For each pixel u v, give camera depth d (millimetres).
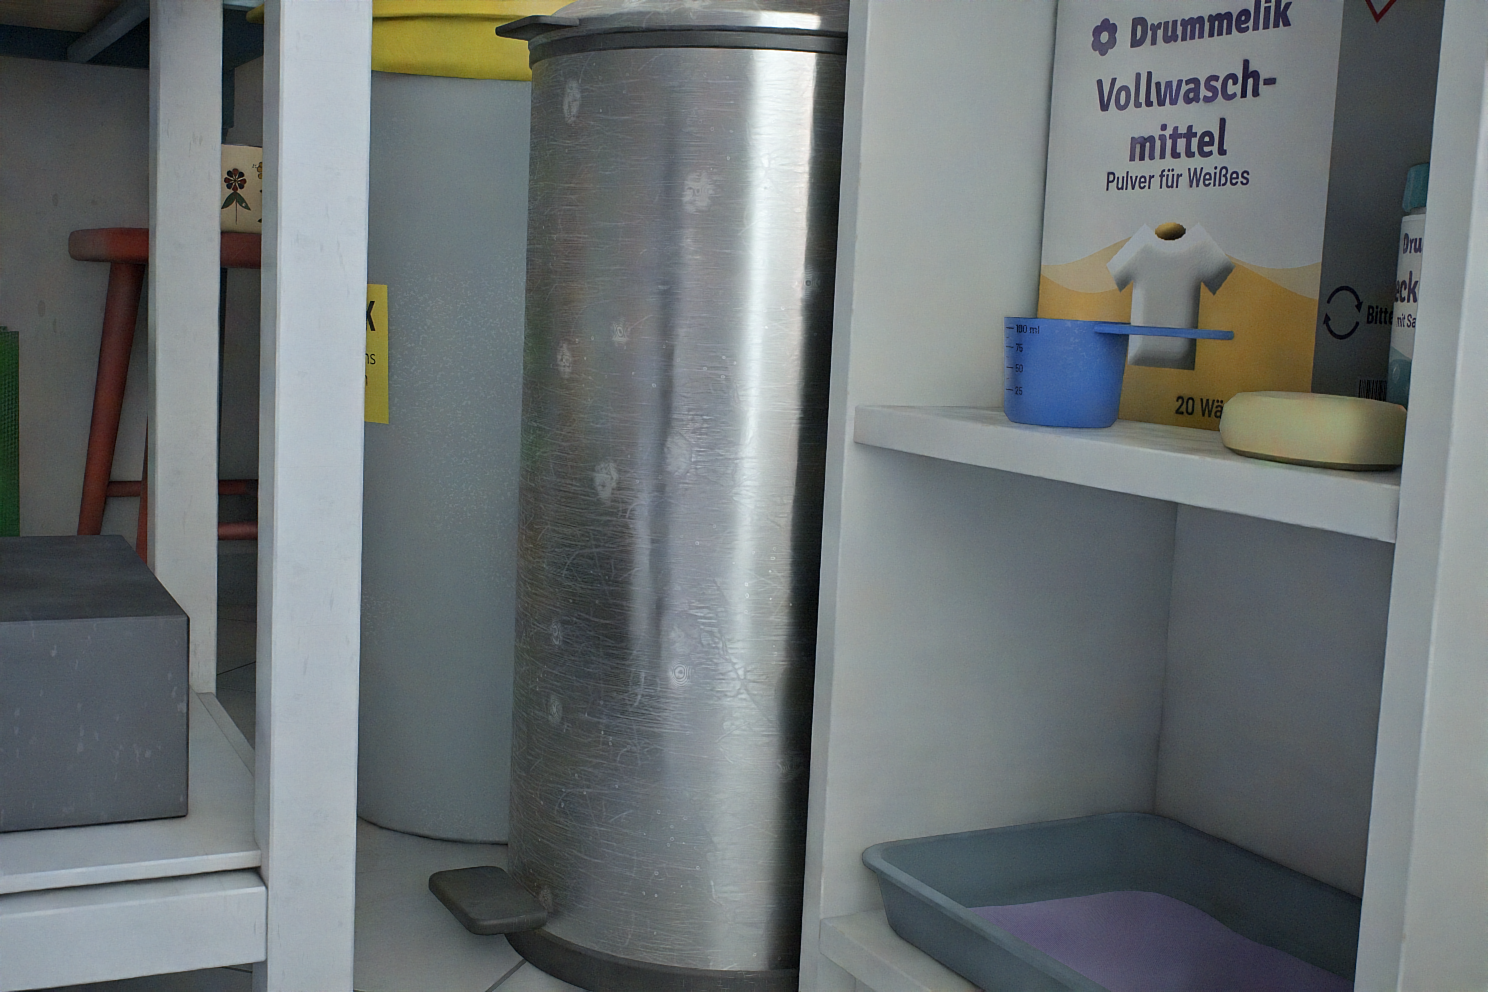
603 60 964
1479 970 609
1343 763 910
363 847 1261
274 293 754
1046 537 976
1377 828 598
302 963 791
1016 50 924
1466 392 568
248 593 2152
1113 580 1003
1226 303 821
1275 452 661
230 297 2104
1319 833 925
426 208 1209
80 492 2051
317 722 780
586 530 996
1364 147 777
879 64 886
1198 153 834
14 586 878
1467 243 561
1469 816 596
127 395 2062
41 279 2002
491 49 1177
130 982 1005
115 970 756
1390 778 592
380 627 1277
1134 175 872
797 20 928
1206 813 1001
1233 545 978
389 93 1209
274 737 772
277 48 742
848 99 897
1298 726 937
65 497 2044
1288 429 653
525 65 1179
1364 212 782
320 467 765
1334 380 786
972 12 908
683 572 970
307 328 755
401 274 1225
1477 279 564
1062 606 988
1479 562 582
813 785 941
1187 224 841
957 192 918
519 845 1070
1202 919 923
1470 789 594
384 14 1179
